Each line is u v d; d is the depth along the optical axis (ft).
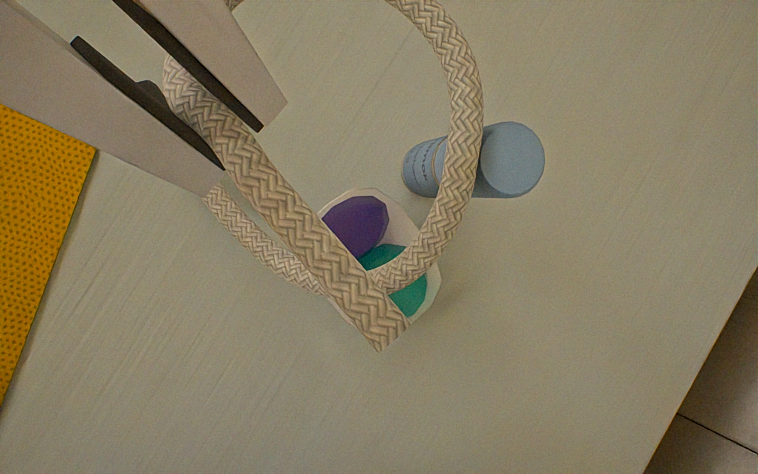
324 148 0.666
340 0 0.664
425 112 0.687
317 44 0.660
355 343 0.680
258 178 0.354
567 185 0.724
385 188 0.681
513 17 0.703
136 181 0.629
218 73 0.355
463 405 0.708
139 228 0.631
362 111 0.673
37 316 0.615
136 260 0.632
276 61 0.652
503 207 0.709
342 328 0.677
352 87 0.669
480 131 0.455
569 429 0.736
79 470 0.628
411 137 0.684
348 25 0.666
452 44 0.458
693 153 0.756
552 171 0.720
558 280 0.726
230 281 0.651
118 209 0.626
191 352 0.646
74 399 0.624
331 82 0.665
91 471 0.630
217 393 0.652
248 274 0.654
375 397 0.687
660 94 0.744
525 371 0.722
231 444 0.657
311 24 0.658
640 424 0.755
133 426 0.637
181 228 0.639
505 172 0.471
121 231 0.628
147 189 0.631
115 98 0.318
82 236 0.620
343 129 0.669
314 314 0.670
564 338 0.730
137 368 0.635
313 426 0.674
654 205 0.748
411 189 0.667
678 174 0.753
